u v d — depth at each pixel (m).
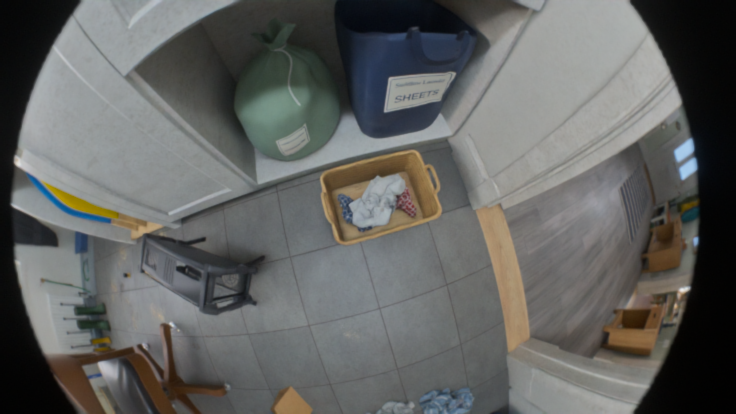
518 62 0.425
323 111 0.749
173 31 0.175
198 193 0.749
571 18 0.151
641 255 0.754
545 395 0.416
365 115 0.747
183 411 0.642
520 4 0.237
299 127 0.688
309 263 0.924
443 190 0.996
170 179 0.577
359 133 0.945
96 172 0.312
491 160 0.763
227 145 0.654
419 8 0.560
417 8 0.560
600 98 0.197
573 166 0.462
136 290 0.863
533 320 0.807
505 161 0.679
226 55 0.632
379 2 0.537
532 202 0.973
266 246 0.944
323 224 0.965
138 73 0.208
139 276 0.889
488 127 0.713
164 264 0.525
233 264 0.739
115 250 0.928
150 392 0.328
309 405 0.741
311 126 0.753
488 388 0.723
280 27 0.462
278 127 0.636
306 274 0.912
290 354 0.817
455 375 0.766
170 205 0.736
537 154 0.491
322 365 0.804
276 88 0.549
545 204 0.969
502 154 0.684
